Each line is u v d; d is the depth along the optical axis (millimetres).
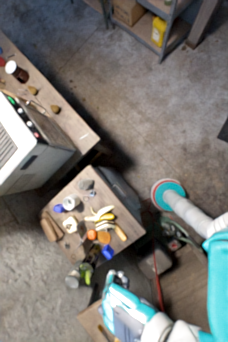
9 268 446
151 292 919
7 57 919
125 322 108
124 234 579
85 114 1622
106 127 1550
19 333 349
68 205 620
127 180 1469
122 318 112
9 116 470
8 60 922
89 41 1652
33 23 1904
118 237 599
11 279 427
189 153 1326
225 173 1238
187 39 1317
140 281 1000
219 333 77
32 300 428
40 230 663
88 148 737
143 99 1458
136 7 1215
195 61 1338
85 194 646
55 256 621
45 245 623
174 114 1374
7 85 912
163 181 1264
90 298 585
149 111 1438
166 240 1014
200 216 605
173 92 1383
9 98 504
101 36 1614
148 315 105
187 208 721
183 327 86
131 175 1461
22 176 537
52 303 466
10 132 466
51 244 653
